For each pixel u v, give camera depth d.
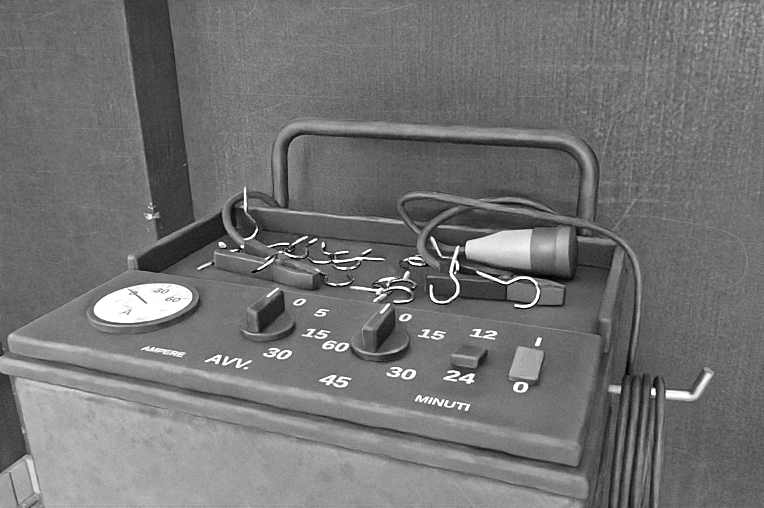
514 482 0.483
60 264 1.209
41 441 0.657
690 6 0.837
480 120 0.972
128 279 0.744
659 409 0.662
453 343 0.598
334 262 0.817
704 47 0.847
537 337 0.605
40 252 1.216
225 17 1.055
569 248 0.744
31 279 1.247
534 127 0.949
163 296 0.681
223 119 1.116
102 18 1.013
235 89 1.090
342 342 0.604
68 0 1.023
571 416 0.495
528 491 0.488
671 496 1.062
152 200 1.096
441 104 0.984
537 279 0.723
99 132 1.084
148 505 0.634
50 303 1.250
